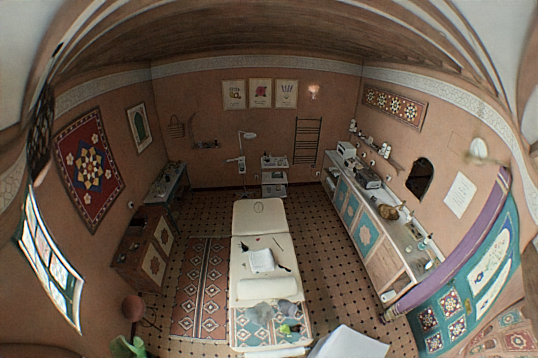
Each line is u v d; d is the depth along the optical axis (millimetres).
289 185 4059
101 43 560
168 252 2292
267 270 1663
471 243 730
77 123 981
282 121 3198
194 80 2562
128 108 1867
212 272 2324
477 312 422
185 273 2261
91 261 1105
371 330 1611
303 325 1236
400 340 1383
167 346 1371
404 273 1590
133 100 1983
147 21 623
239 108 2944
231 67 2537
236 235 2064
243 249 1872
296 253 2654
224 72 2571
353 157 3300
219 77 2606
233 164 3579
